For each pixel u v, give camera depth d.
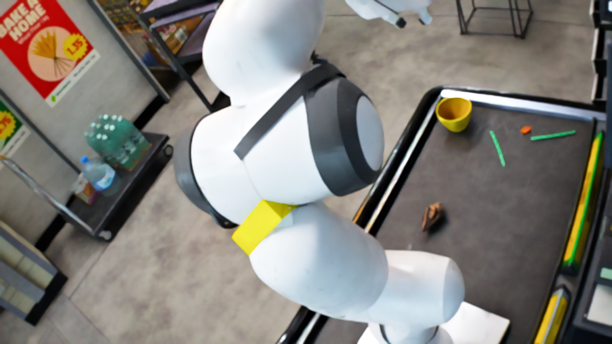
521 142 1.140
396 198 1.203
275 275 0.423
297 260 0.415
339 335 1.015
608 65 0.677
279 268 0.420
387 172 1.247
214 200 0.440
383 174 1.244
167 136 3.314
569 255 0.854
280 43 0.403
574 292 0.816
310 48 0.451
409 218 1.145
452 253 1.029
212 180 0.425
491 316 0.874
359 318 0.641
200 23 3.115
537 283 0.888
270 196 0.413
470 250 1.014
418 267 0.603
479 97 1.282
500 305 0.897
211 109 3.192
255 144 0.395
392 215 1.173
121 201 3.060
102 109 3.533
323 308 0.488
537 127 1.147
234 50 0.398
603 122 1.043
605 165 0.810
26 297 2.734
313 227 0.425
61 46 3.146
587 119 1.077
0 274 2.525
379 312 0.616
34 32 2.950
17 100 2.958
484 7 2.968
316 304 0.467
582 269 0.837
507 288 0.914
